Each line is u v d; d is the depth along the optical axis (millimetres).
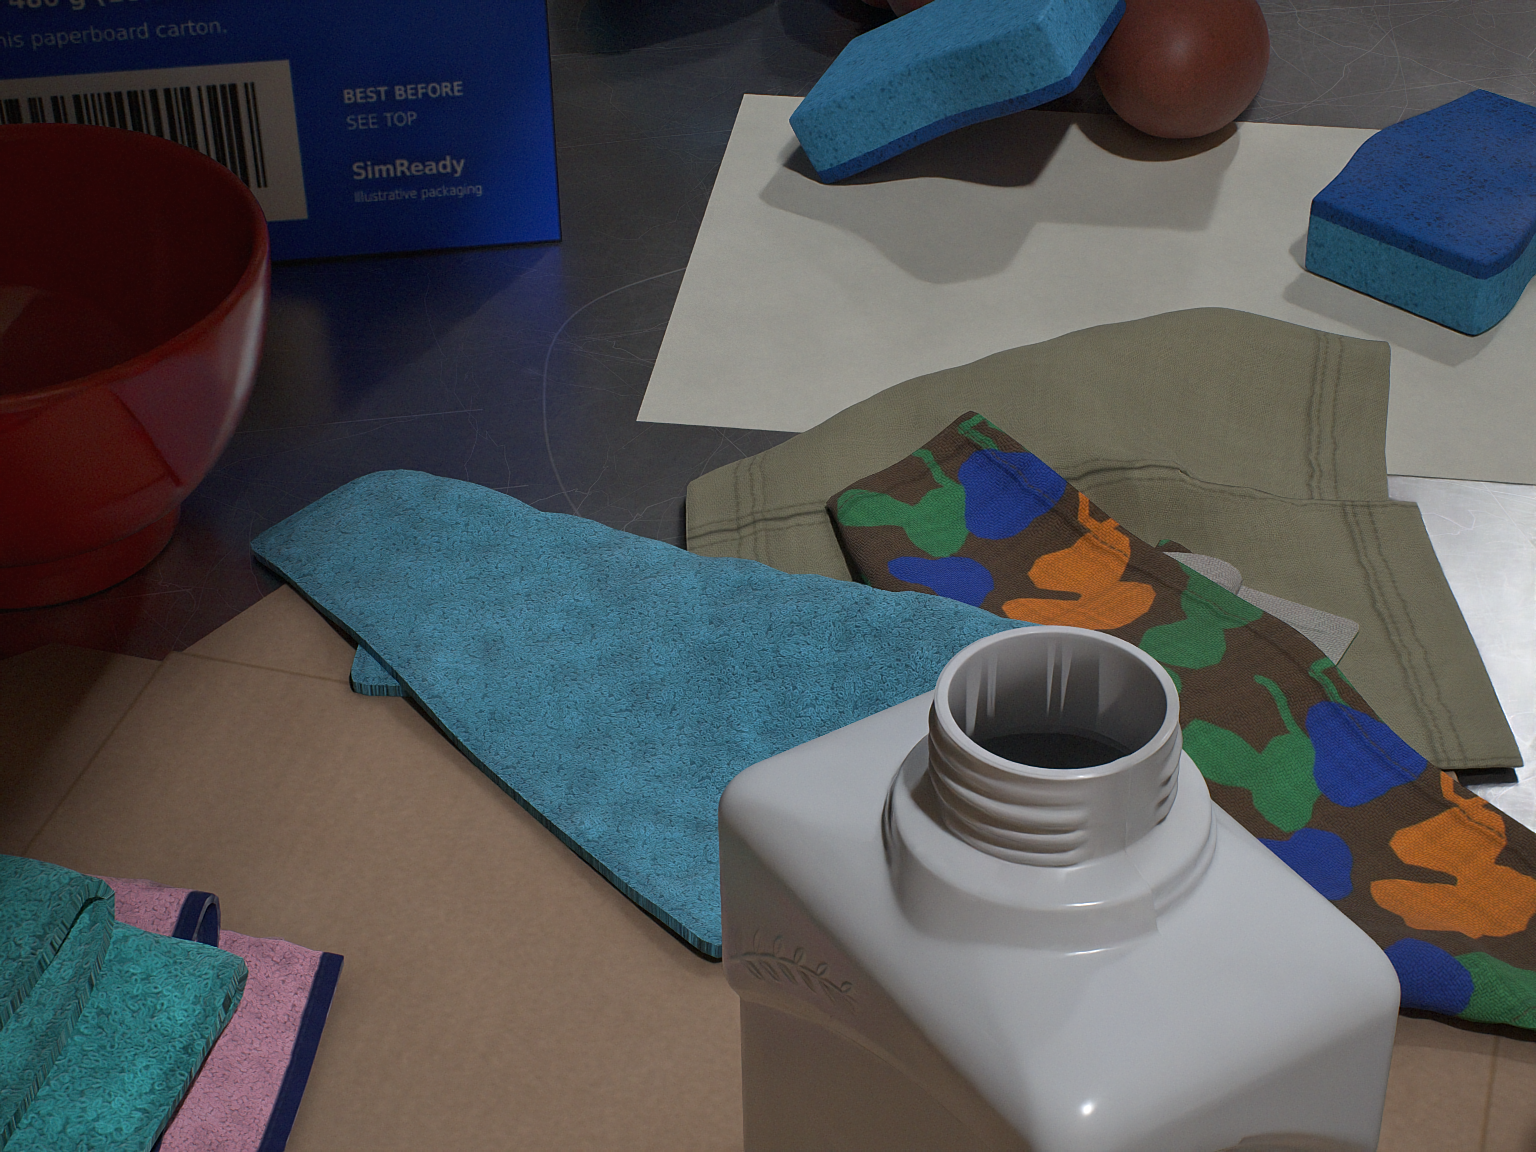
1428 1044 675
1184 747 735
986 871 441
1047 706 467
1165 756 439
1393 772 745
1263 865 457
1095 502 821
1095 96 1052
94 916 670
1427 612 805
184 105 930
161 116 932
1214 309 901
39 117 927
